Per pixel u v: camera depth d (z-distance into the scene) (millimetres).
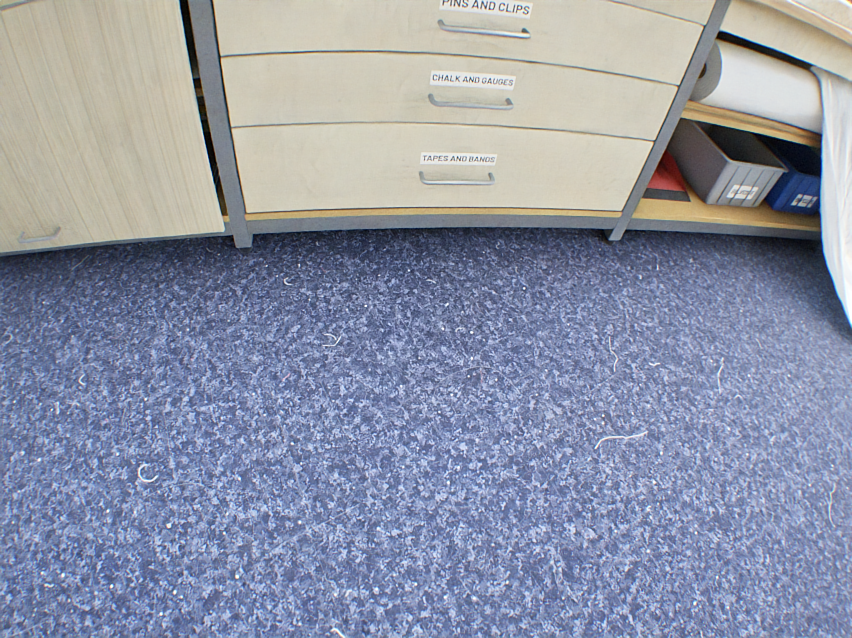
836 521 810
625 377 1012
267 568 708
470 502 815
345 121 887
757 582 732
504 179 1055
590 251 1259
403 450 865
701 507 831
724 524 809
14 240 923
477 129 940
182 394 883
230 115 832
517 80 857
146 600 642
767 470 888
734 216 1263
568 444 901
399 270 1141
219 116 829
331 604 685
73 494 726
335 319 1034
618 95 898
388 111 882
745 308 1198
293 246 1158
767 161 1251
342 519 775
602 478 861
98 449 787
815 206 1326
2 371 849
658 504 832
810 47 791
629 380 1008
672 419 954
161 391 880
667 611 703
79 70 669
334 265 1131
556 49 808
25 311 954
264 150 908
